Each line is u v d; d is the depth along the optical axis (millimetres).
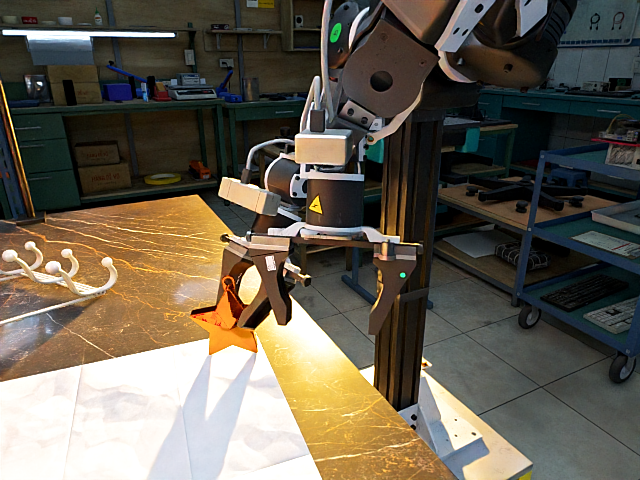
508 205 2366
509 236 2811
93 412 516
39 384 562
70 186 3208
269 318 699
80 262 896
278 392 544
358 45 383
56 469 446
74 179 3205
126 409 520
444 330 2051
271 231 466
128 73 3663
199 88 3616
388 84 377
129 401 532
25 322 694
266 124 4491
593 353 1888
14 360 607
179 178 3895
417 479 432
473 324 2096
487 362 1836
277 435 483
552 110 3701
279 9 4192
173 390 549
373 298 2266
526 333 2026
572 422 1536
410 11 334
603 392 1671
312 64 4505
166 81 3891
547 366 1811
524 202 2258
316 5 4327
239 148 4447
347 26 705
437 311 2204
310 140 359
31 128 2958
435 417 890
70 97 3066
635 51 3759
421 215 698
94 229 1067
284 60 4366
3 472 443
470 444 849
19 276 828
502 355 1879
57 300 756
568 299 1930
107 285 777
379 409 517
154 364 596
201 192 4175
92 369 588
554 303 1925
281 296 466
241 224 3369
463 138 1890
